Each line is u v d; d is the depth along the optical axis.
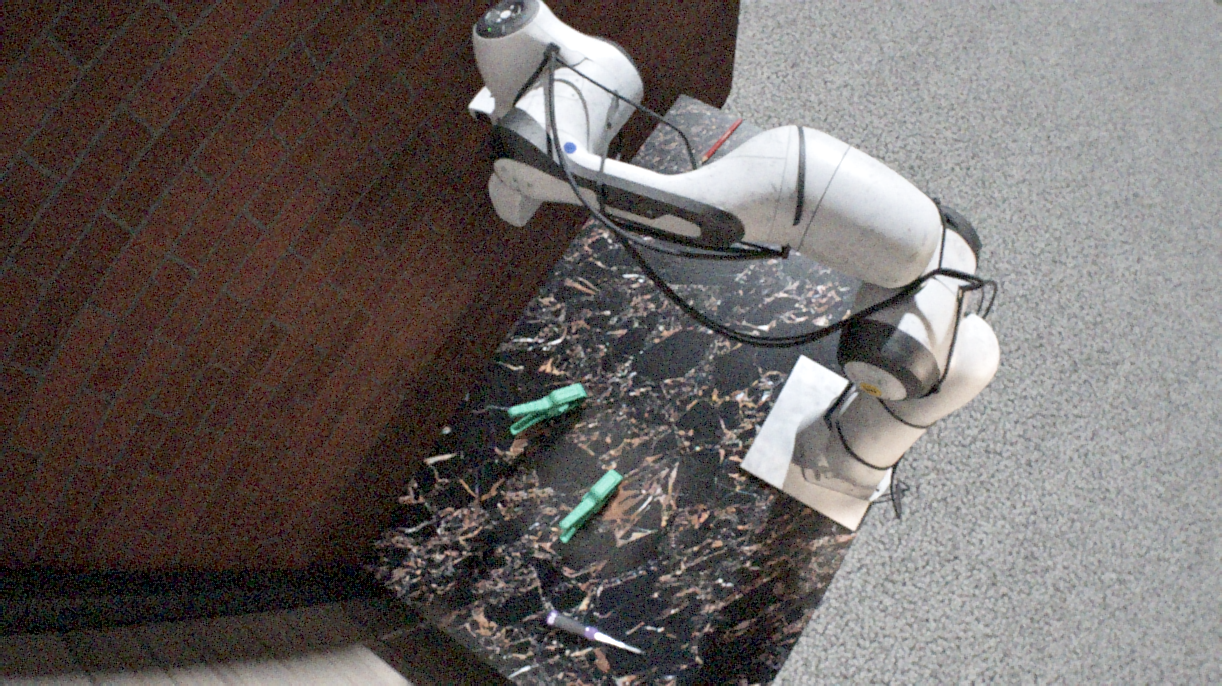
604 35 1.341
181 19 0.508
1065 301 2.073
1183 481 1.807
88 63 0.440
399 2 0.777
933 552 1.844
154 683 0.691
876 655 1.758
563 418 1.242
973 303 2.100
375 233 1.029
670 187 0.500
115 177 0.534
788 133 0.490
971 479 1.906
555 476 1.206
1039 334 2.042
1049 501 1.852
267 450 1.032
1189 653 1.603
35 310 0.505
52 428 0.581
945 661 1.726
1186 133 2.290
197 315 0.745
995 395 1.987
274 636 1.078
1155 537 1.759
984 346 0.568
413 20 0.823
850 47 2.517
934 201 0.489
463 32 0.936
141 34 0.476
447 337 1.469
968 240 0.538
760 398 1.225
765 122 2.403
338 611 1.408
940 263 0.490
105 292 0.588
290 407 1.041
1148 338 1.995
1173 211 2.160
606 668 1.083
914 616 1.785
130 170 0.548
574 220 1.783
